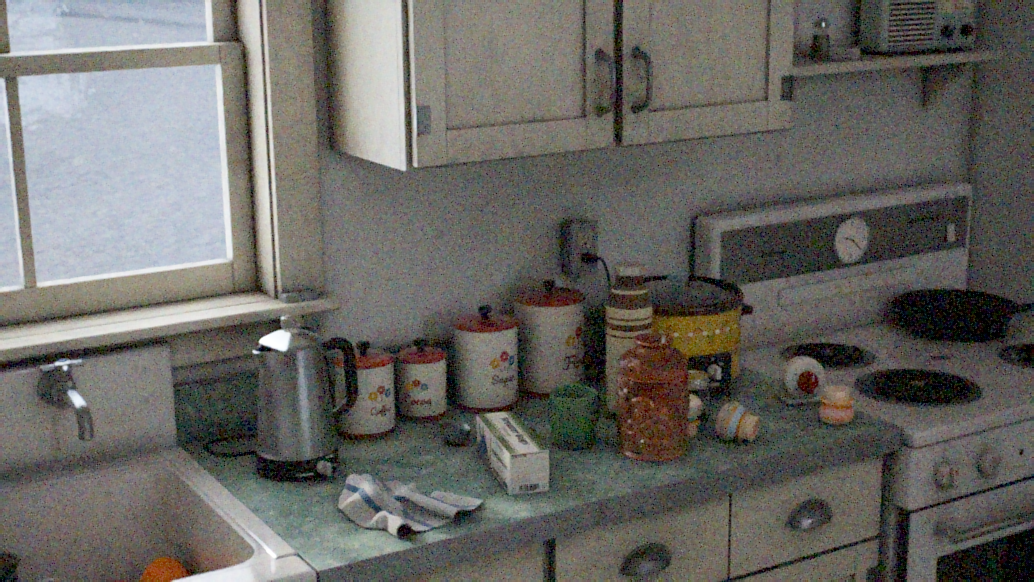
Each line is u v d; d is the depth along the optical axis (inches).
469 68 94.84
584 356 112.13
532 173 113.51
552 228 115.48
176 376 102.00
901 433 104.08
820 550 104.01
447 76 94.14
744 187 124.59
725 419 100.37
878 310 131.18
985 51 127.15
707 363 109.39
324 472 95.16
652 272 121.40
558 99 98.75
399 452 100.24
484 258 112.84
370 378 101.63
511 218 113.36
